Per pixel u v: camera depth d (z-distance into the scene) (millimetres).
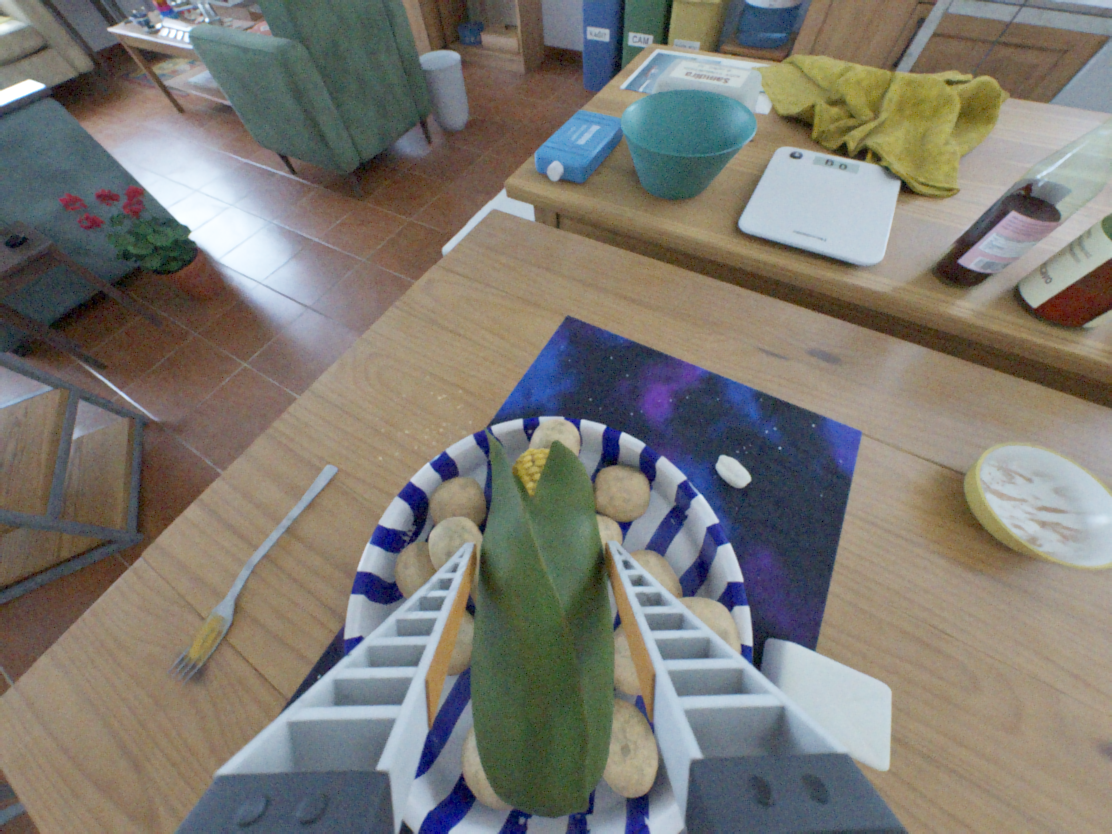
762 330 433
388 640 104
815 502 334
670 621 116
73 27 2699
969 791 241
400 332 462
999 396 376
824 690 243
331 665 294
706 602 235
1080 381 418
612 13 1990
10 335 1420
